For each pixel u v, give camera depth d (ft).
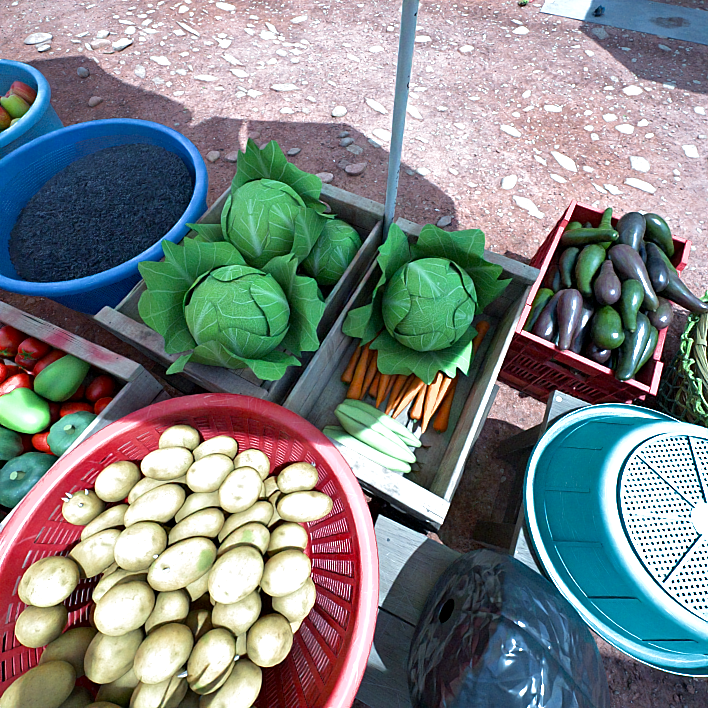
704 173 5.045
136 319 2.821
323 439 1.823
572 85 5.974
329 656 1.514
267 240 2.469
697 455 1.784
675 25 6.736
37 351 2.519
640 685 2.704
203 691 1.245
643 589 1.561
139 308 2.197
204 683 1.229
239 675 1.337
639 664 2.754
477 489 3.317
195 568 1.411
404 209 4.840
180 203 3.084
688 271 4.325
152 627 1.359
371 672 1.846
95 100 5.898
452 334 2.553
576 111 5.693
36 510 1.562
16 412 2.311
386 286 2.670
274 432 1.955
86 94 6.108
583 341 2.925
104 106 5.959
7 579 1.466
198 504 1.656
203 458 1.643
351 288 2.978
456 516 3.219
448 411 2.828
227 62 6.447
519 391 3.700
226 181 5.121
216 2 7.427
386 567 2.045
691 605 1.522
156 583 1.361
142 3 7.478
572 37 6.664
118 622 1.245
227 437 1.841
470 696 1.238
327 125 5.654
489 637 1.302
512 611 1.338
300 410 2.618
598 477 1.780
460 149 5.356
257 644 1.341
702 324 2.864
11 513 1.899
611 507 1.690
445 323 2.476
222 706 1.284
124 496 1.685
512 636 1.279
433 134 5.506
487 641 1.297
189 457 1.673
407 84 2.004
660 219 3.203
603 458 1.821
